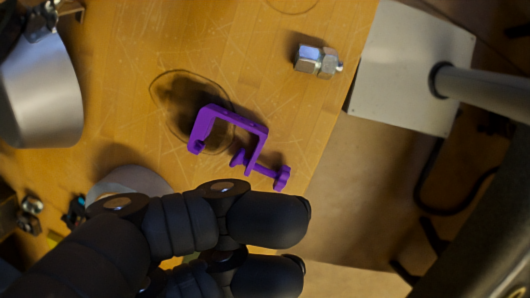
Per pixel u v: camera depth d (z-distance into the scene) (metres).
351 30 0.197
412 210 1.334
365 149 1.221
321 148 0.238
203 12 0.201
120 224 0.056
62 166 0.275
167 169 0.260
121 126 0.247
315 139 0.235
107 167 0.267
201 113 0.213
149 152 0.255
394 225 1.381
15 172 0.294
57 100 0.182
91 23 0.208
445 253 0.731
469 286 0.556
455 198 1.284
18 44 0.147
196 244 0.070
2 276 0.249
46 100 0.174
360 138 1.203
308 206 0.078
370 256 1.484
